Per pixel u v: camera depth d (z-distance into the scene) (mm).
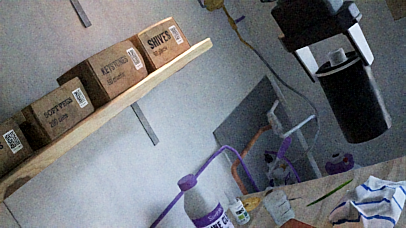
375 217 759
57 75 891
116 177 942
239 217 1074
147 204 990
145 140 1045
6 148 581
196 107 1240
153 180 1027
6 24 817
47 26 902
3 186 515
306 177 1646
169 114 1140
